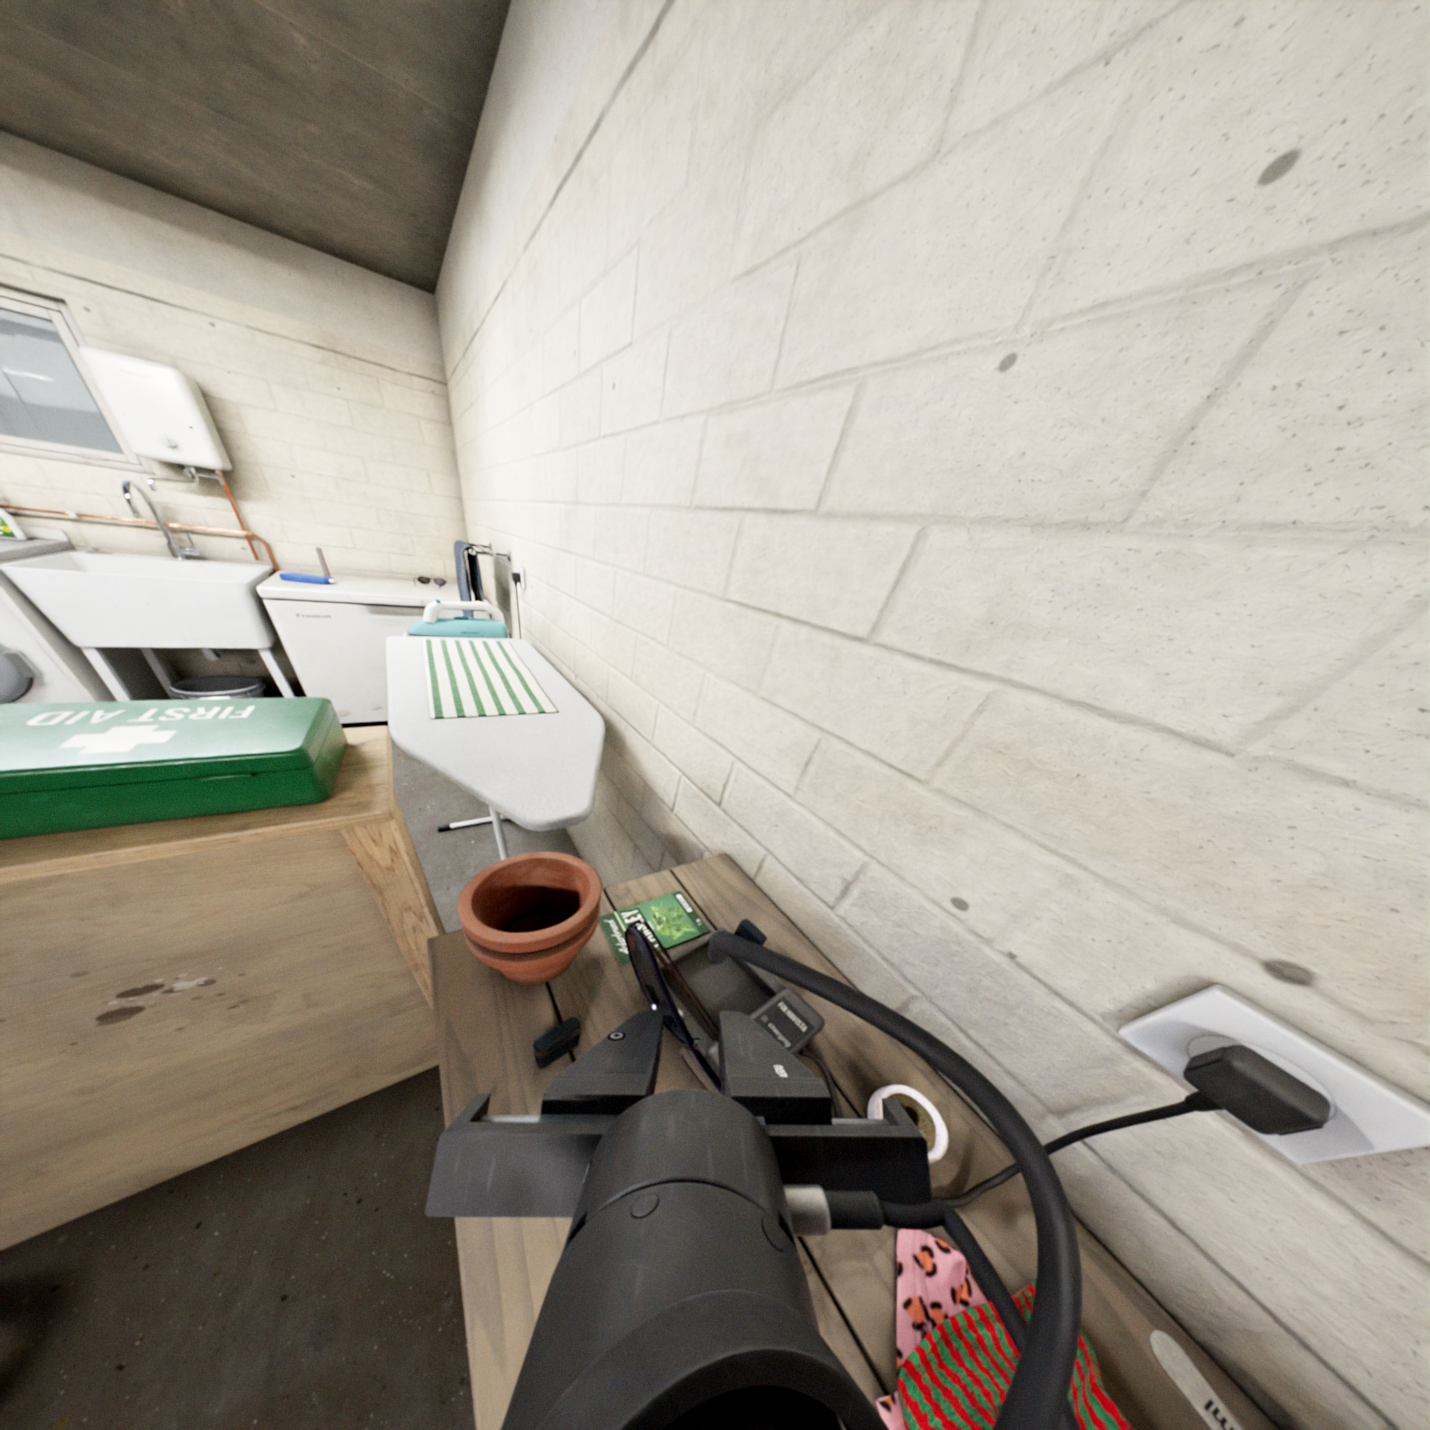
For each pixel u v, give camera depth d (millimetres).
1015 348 264
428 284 1677
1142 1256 305
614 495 758
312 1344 596
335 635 1874
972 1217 323
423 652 1145
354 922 534
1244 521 206
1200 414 211
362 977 608
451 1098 342
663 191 498
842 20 307
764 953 99
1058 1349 64
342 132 1028
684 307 507
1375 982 201
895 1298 281
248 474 1827
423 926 539
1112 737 262
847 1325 274
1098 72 216
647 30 468
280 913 474
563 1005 422
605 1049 183
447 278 1498
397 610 1923
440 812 1667
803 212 360
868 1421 62
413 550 2261
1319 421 185
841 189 331
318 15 781
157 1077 545
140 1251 645
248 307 1571
